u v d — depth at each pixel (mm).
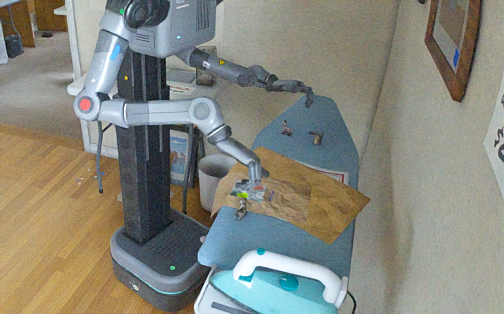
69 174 2833
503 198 408
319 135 1323
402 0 1499
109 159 2958
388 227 1109
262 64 2092
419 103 1013
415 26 1181
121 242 1912
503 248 382
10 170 2919
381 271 1053
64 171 2867
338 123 1450
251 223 1044
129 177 1701
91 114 1141
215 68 1453
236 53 2124
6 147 3190
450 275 551
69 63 4685
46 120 3523
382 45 1739
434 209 719
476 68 570
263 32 1990
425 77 977
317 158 1269
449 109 725
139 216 1793
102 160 2953
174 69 2283
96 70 1116
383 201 1277
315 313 748
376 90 1875
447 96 749
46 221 2446
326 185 1151
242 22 2010
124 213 1869
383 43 1731
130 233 1916
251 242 989
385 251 1070
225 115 2372
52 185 2740
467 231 523
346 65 1883
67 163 2948
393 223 1057
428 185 796
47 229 2388
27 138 3282
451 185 644
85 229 2372
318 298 762
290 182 1169
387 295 916
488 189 469
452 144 676
